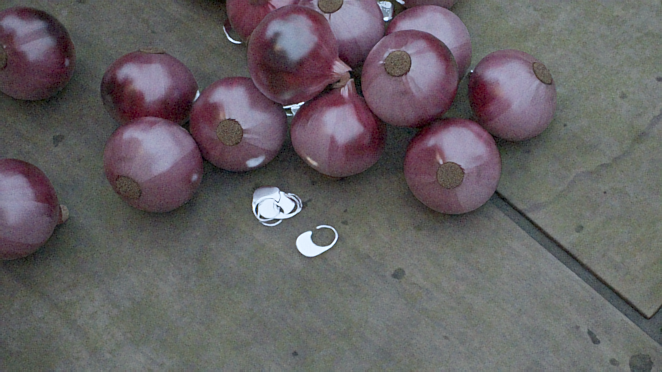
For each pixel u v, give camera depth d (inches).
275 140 27.68
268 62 25.81
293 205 28.27
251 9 29.35
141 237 27.86
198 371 25.84
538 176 28.75
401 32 26.79
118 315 26.67
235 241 27.76
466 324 26.43
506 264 27.32
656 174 28.74
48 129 29.72
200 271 27.30
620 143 29.30
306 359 25.98
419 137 26.81
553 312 26.59
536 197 28.39
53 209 26.40
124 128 26.64
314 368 25.85
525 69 27.53
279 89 26.18
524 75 27.43
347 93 27.33
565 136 29.44
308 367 25.87
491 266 27.30
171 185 26.53
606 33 31.40
